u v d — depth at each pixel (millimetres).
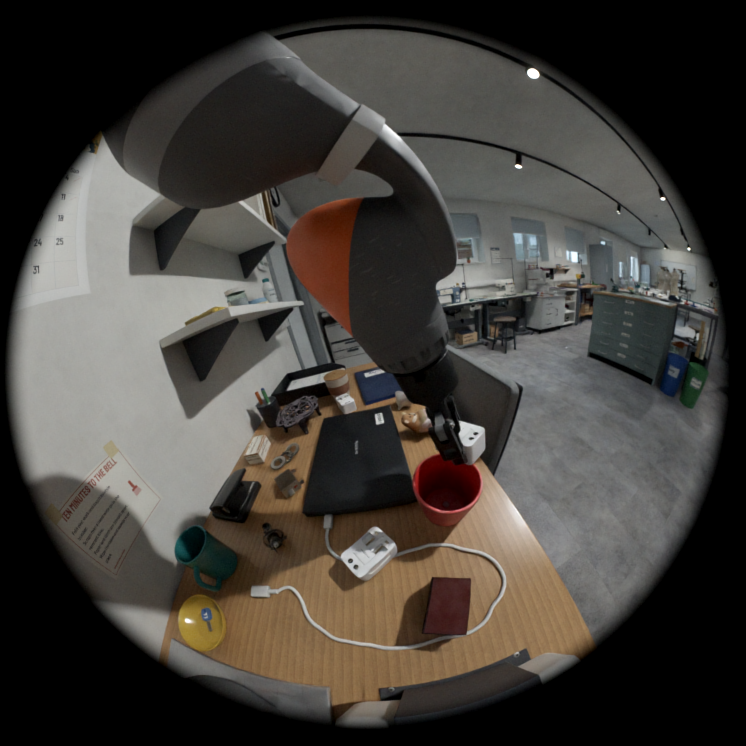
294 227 147
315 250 141
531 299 2717
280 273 1876
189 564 142
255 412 690
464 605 112
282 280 1909
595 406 1031
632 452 543
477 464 346
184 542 182
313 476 387
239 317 412
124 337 221
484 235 2617
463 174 1598
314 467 412
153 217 220
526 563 149
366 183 1758
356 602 164
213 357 421
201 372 432
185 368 395
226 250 624
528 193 1829
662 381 647
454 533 236
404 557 221
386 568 209
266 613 139
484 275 2905
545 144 660
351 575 205
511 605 104
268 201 619
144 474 209
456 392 542
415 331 168
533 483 790
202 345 405
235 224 463
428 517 251
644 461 433
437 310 174
